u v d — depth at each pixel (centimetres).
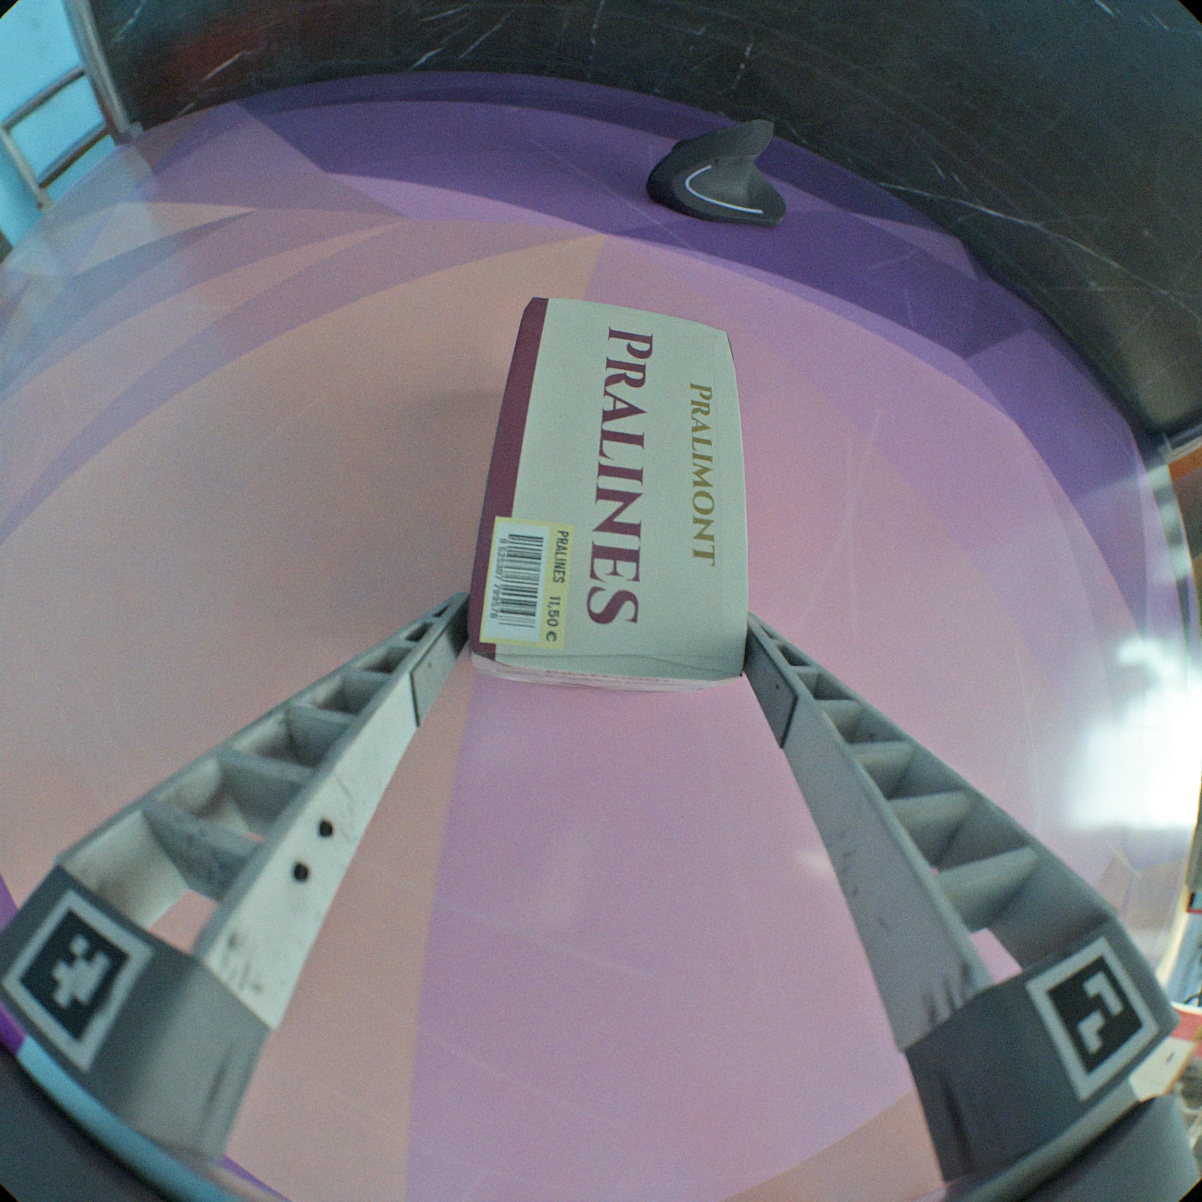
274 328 18.8
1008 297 34.1
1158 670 26.0
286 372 18.3
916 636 20.2
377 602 16.8
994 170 24.5
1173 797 23.6
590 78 30.7
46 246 17.5
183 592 15.4
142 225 19.5
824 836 7.3
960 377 26.3
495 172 24.0
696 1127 13.0
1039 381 30.1
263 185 21.7
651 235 23.9
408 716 9.3
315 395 18.3
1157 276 19.8
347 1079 11.6
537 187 24.0
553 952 14.8
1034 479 25.6
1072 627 23.2
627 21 22.9
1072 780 20.5
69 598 13.9
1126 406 38.6
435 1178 10.2
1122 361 34.4
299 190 21.7
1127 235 19.0
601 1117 12.8
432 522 17.9
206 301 18.6
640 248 23.4
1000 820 5.3
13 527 13.5
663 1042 14.3
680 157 21.1
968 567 21.9
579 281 22.0
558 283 21.7
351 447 18.0
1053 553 24.3
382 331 19.6
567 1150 12.0
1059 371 32.5
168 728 14.1
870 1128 13.2
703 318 22.6
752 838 17.0
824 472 21.4
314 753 7.6
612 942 15.2
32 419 14.8
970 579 21.8
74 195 19.8
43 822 10.9
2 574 12.8
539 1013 14.1
